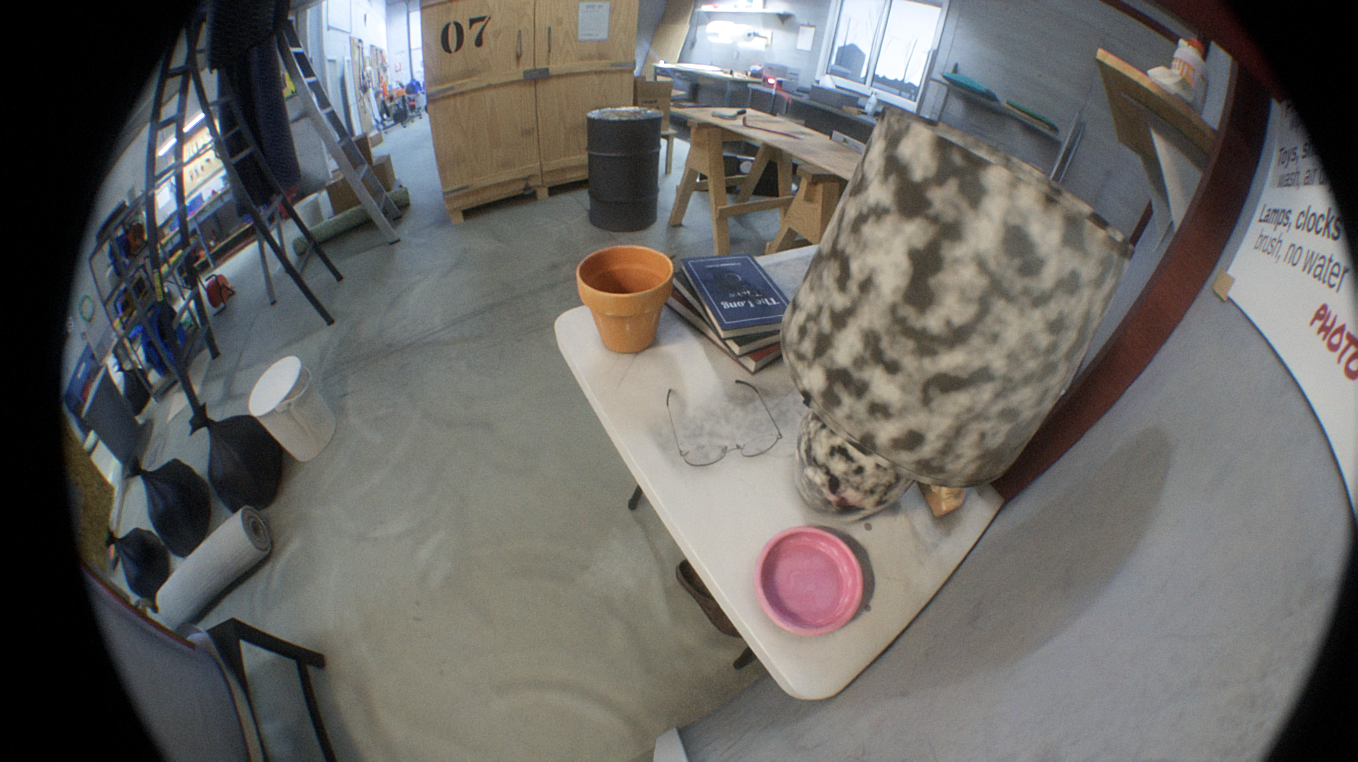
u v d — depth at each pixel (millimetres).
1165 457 145
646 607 1044
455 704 757
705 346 652
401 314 1700
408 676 765
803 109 3602
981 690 157
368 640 789
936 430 235
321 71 2423
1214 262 160
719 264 678
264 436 923
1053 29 1256
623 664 931
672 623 1023
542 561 1082
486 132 2020
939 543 467
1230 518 58
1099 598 127
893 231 202
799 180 3509
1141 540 123
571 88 2130
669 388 585
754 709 565
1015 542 333
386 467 1171
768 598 397
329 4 1727
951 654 237
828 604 400
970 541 471
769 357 632
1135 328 280
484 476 1226
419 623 876
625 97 2399
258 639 439
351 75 3776
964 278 180
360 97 4571
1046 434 431
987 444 232
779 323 599
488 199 2398
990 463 247
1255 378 67
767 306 612
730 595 407
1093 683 84
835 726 269
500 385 1484
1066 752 65
